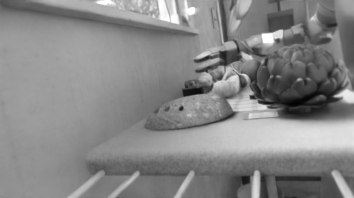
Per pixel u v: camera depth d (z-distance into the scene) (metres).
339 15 0.517
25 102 0.330
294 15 2.464
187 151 0.279
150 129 0.397
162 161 0.283
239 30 2.662
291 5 2.459
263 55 0.844
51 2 0.342
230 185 1.467
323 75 0.305
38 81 0.351
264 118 0.358
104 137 0.469
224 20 2.523
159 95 0.707
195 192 0.899
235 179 1.630
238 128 0.331
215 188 1.155
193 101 0.388
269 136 0.281
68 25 0.414
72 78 0.410
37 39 0.357
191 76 0.997
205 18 1.321
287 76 0.315
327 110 0.347
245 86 0.631
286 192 1.724
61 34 0.399
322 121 0.304
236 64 0.707
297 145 0.244
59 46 0.392
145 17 0.599
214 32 1.498
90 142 0.434
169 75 0.790
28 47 0.342
